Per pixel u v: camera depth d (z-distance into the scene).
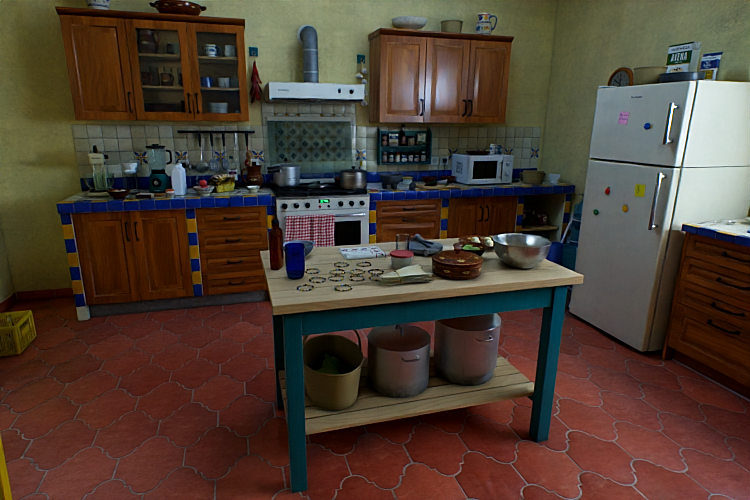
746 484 1.965
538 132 4.839
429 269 2.044
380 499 1.872
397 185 4.304
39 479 1.961
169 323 3.479
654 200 2.766
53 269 3.902
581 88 4.317
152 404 2.485
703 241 2.678
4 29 3.401
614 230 3.152
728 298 2.562
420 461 2.083
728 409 2.484
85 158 3.750
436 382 2.293
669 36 3.428
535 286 1.922
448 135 4.569
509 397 2.185
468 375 2.228
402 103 4.033
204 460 2.079
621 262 3.113
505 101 4.297
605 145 3.178
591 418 2.397
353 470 2.026
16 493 1.887
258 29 3.867
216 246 3.655
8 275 3.780
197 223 3.570
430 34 3.945
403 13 4.159
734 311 2.536
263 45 3.909
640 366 2.916
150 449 2.145
